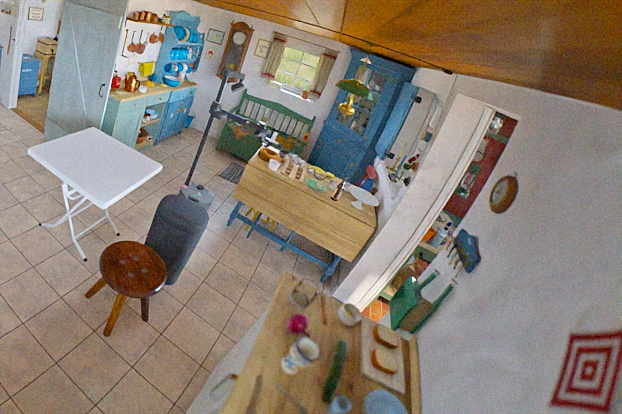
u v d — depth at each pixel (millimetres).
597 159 263
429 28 620
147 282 1484
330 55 3356
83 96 3003
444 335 595
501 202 607
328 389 608
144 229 2482
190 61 4280
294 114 3780
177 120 4189
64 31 3139
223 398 774
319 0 908
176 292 1908
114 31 2604
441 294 719
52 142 2165
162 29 3670
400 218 1596
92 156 2093
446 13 430
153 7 3352
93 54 2836
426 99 2022
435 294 775
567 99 419
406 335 802
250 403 613
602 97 240
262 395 634
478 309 510
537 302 306
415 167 1551
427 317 733
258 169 2376
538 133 533
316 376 677
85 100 2988
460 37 542
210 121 2701
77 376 1285
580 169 315
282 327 861
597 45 144
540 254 366
